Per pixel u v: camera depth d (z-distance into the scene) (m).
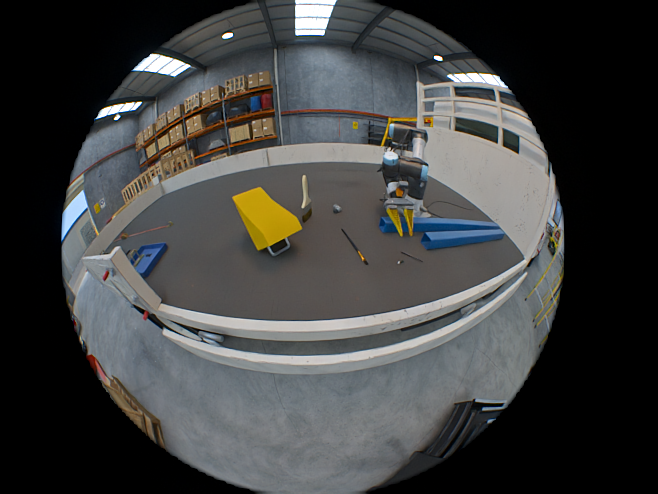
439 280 0.383
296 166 1.657
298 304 0.372
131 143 3.792
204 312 0.343
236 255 0.522
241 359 0.299
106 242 0.690
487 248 0.461
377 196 0.877
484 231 0.494
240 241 0.586
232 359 0.317
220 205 0.916
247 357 0.304
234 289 0.409
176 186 1.825
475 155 0.713
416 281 0.394
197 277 0.441
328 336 0.341
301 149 1.722
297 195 0.915
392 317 0.322
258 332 0.324
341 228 0.619
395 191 0.537
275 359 0.305
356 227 0.620
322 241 0.560
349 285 0.409
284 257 0.505
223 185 1.345
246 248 0.550
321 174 1.295
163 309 0.326
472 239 0.479
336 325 0.324
